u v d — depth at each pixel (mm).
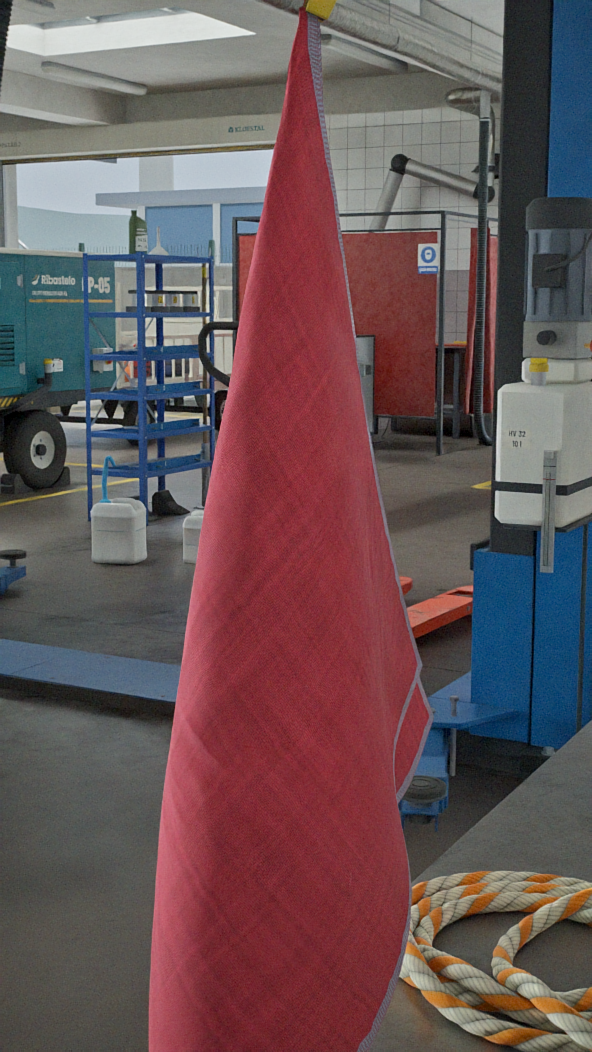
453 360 13510
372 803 566
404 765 674
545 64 3479
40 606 5752
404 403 11677
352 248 11711
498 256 3612
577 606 3620
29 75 13491
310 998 544
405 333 11585
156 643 5132
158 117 14733
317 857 545
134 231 7711
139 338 7668
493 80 10987
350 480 571
